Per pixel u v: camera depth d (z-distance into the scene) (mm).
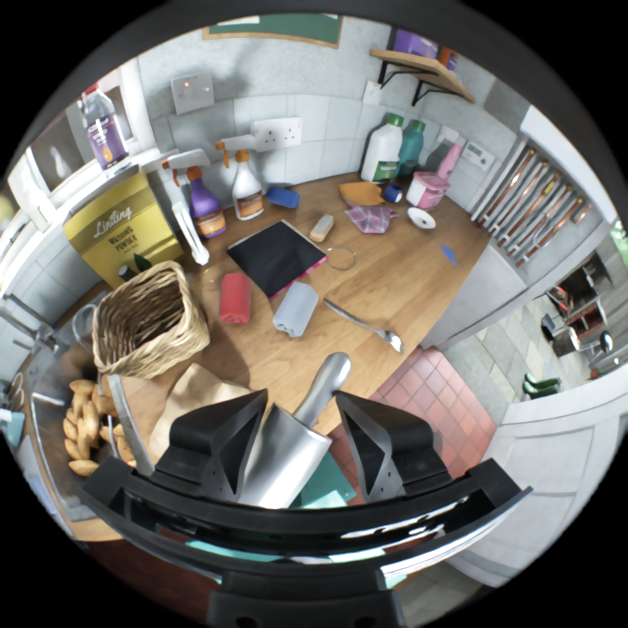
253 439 95
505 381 1234
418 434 58
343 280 424
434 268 483
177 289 314
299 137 431
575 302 1603
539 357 1389
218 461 55
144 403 252
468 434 1017
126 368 193
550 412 631
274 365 323
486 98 317
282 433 102
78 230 168
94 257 222
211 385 278
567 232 338
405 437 58
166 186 340
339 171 671
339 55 266
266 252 437
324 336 358
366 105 456
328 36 198
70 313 292
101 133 145
